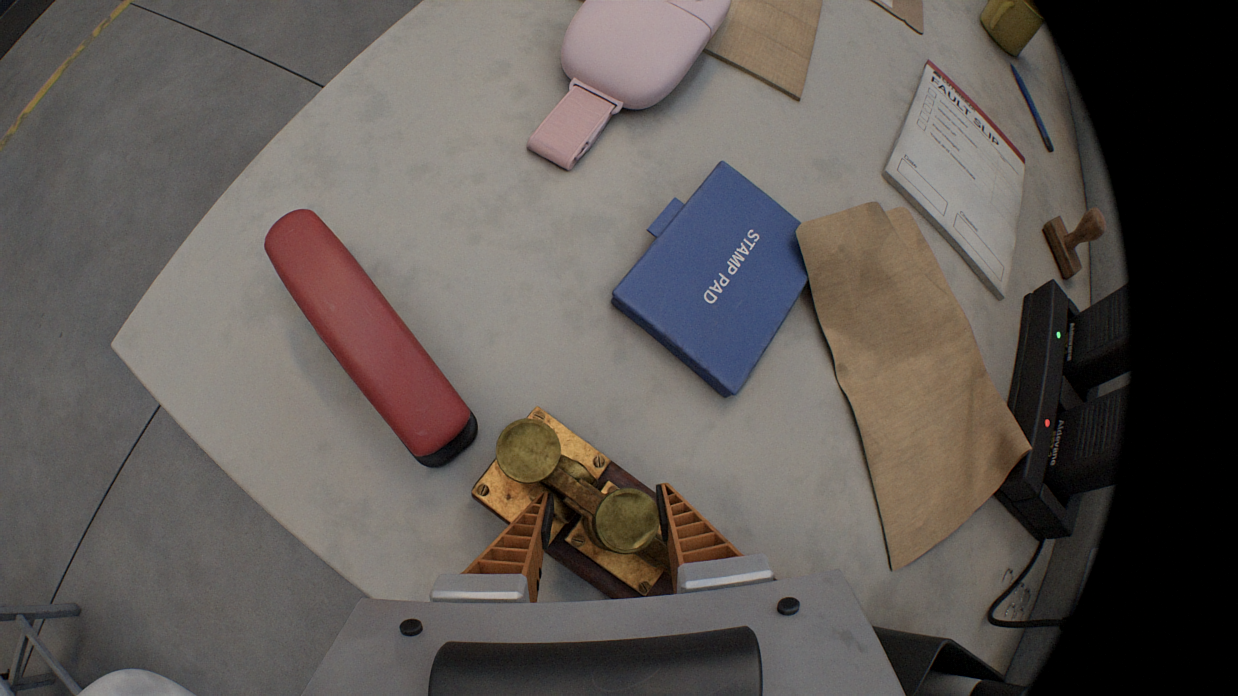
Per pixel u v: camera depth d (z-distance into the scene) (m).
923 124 0.362
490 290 0.327
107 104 1.413
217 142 1.329
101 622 0.968
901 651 0.195
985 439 0.287
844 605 0.114
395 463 0.299
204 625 0.983
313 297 0.265
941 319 0.301
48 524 1.032
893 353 0.308
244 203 0.348
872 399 0.297
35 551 1.008
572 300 0.324
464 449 0.297
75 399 1.128
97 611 0.975
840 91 0.377
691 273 0.311
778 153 0.356
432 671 0.107
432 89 0.372
